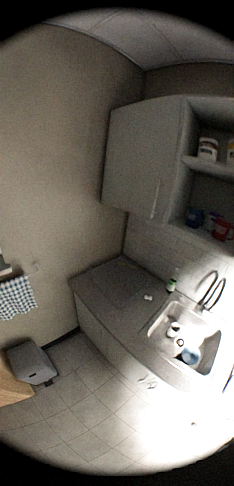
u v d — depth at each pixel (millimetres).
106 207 951
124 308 762
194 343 670
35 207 587
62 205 699
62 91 362
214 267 692
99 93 486
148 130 477
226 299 644
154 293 897
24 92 248
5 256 541
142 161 557
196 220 534
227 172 352
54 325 1018
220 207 576
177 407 410
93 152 684
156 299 847
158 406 598
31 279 711
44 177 556
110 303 785
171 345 678
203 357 550
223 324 620
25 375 493
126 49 276
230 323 616
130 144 571
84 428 359
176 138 406
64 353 1056
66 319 1115
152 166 529
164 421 426
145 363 463
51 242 737
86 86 414
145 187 588
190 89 413
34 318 819
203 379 335
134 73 498
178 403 396
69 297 1034
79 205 782
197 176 625
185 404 351
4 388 270
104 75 415
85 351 1132
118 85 512
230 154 327
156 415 506
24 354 633
